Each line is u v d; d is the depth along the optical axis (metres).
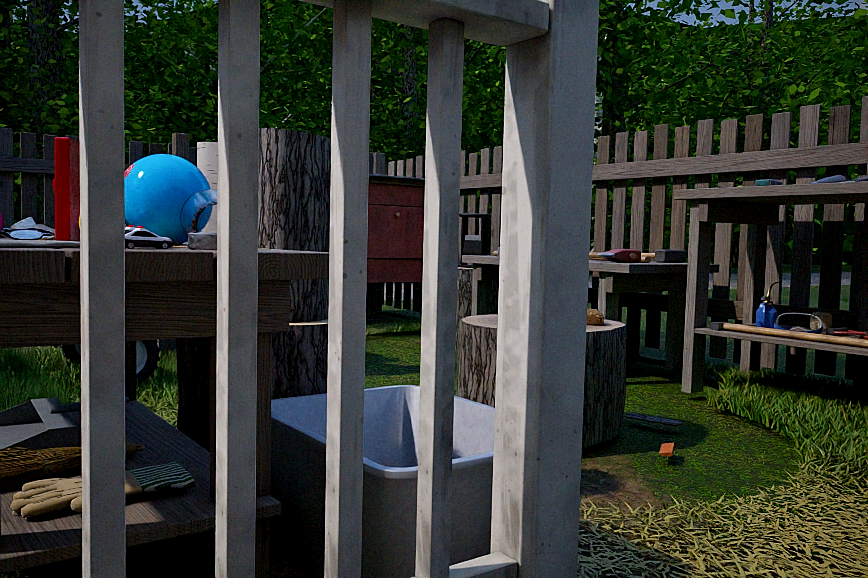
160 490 1.194
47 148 4.573
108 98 0.660
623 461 2.107
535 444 0.965
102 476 0.679
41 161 4.524
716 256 3.517
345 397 0.823
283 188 1.536
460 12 0.848
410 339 4.532
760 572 1.319
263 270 1.007
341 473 0.827
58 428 1.365
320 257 1.056
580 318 0.992
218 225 0.753
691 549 1.432
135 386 1.834
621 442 2.308
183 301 1.047
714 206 2.878
